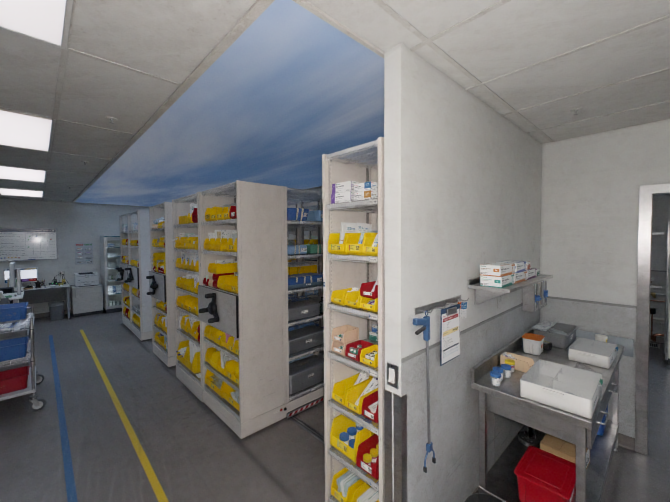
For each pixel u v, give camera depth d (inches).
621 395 108.86
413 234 62.53
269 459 102.55
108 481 94.65
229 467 99.28
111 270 326.76
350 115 92.64
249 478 94.69
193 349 152.72
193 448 108.41
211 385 131.48
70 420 126.55
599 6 50.25
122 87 75.17
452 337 72.11
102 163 150.16
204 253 132.36
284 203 121.65
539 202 122.56
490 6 49.54
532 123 100.80
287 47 59.64
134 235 243.37
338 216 79.07
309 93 78.44
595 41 59.07
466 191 78.52
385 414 63.44
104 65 65.79
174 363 175.92
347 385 79.76
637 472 97.31
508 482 80.93
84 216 312.84
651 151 102.00
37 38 56.80
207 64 64.37
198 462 101.69
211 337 130.64
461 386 78.50
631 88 78.16
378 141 62.87
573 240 116.95
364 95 79.75
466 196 78.58
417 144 62.85
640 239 103.94
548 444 85.99
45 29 54.49
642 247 103.66
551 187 121.42
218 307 119.60
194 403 137.60
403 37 56.85
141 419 126.19
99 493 90.36
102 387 153.84
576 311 116.92
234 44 58.71
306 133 108.25
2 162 148.55
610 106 88.67
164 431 118.14
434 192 67.81
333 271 78.25
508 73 69.70
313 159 144.07
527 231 113.02
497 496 76.64
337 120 96.49
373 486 66.70
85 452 107.57
